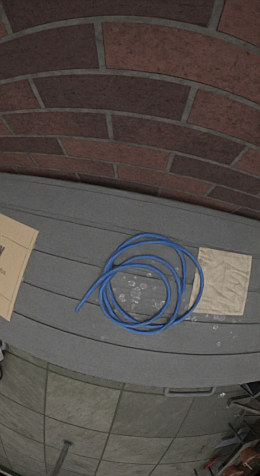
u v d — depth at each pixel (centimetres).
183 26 10.5
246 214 49.5
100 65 17.2
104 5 9.1
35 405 75.7
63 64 17.1
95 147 35.4
